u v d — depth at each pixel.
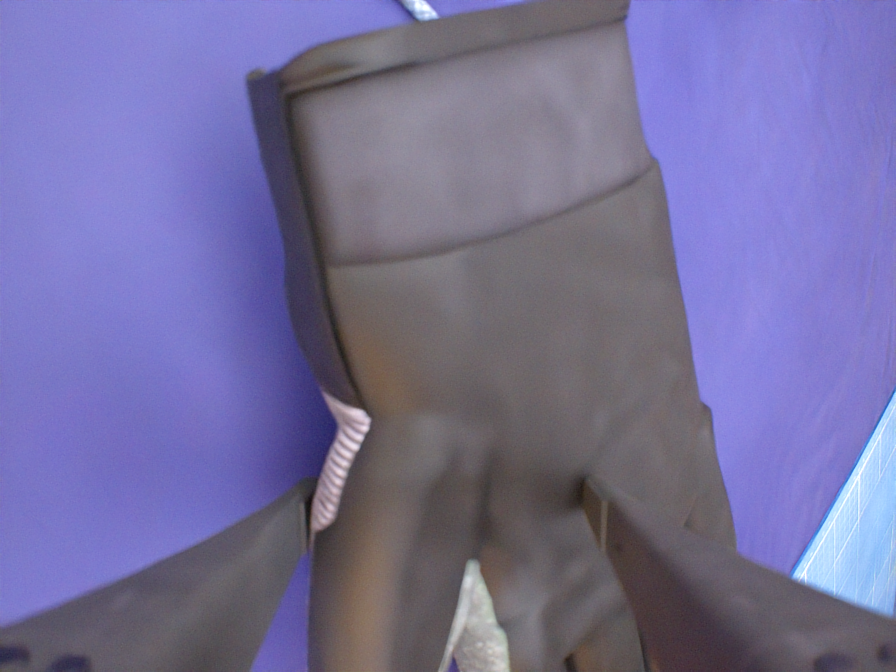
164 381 0.118
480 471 0.116
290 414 0.136
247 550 0.091
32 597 0.106
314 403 0.140
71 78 0.099
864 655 0.056
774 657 0.058
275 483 0.136
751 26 0.241
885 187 0.381
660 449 0.158
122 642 0.060
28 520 0.104
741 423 0.279
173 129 0.112
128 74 0.105
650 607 0.092
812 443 0.347
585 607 0.157
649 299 0.138
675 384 0.156
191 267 0.118
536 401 0.120
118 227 0.108
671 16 0.204
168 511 0.121
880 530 0.501
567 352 0.123
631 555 0.103
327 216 0.091
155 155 0.111
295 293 0.103
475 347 0.107
